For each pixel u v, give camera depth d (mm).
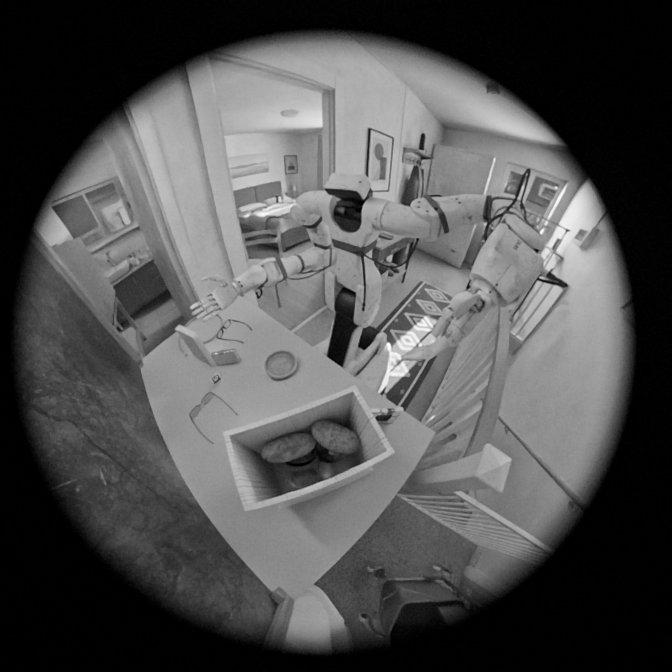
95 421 255
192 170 567
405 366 1694
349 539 371
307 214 655
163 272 1211
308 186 4579
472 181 1858
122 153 422
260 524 397
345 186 440
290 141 3425
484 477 265
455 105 1020
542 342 1339
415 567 662
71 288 362
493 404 465
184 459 503
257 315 952
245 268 1138
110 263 1705
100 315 497
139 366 729
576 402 637
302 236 3283
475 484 300
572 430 579
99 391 327
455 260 2938
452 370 1460
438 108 1194
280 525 399
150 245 1038
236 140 2621
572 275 1044
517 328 2010
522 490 689
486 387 580
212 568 223
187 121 404
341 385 705
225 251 980
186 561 194
